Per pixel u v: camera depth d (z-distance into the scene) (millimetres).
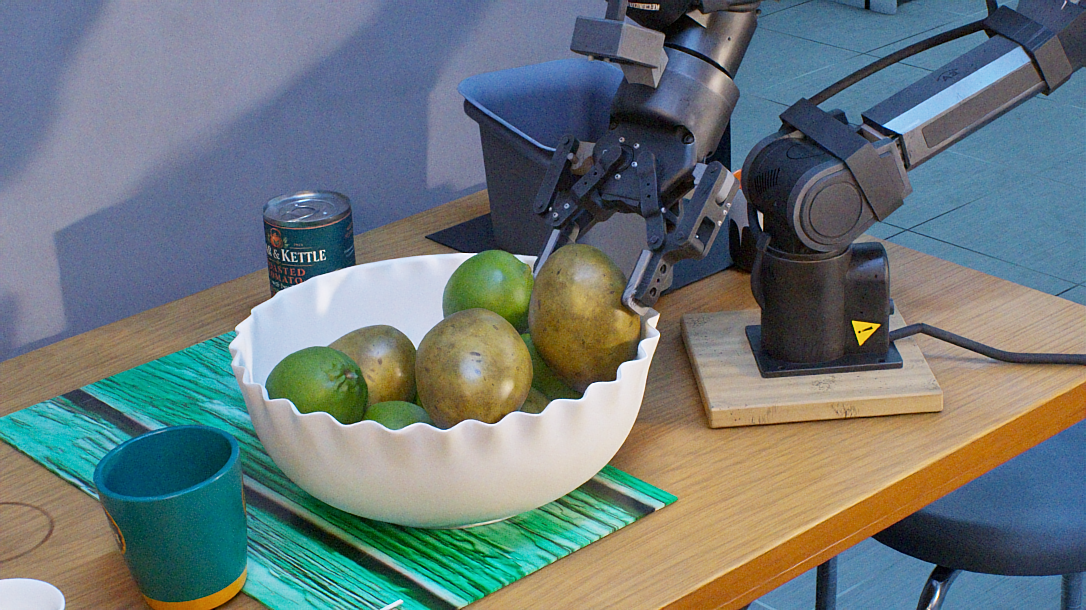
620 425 1391
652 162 1424
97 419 1587
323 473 1360
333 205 1676
